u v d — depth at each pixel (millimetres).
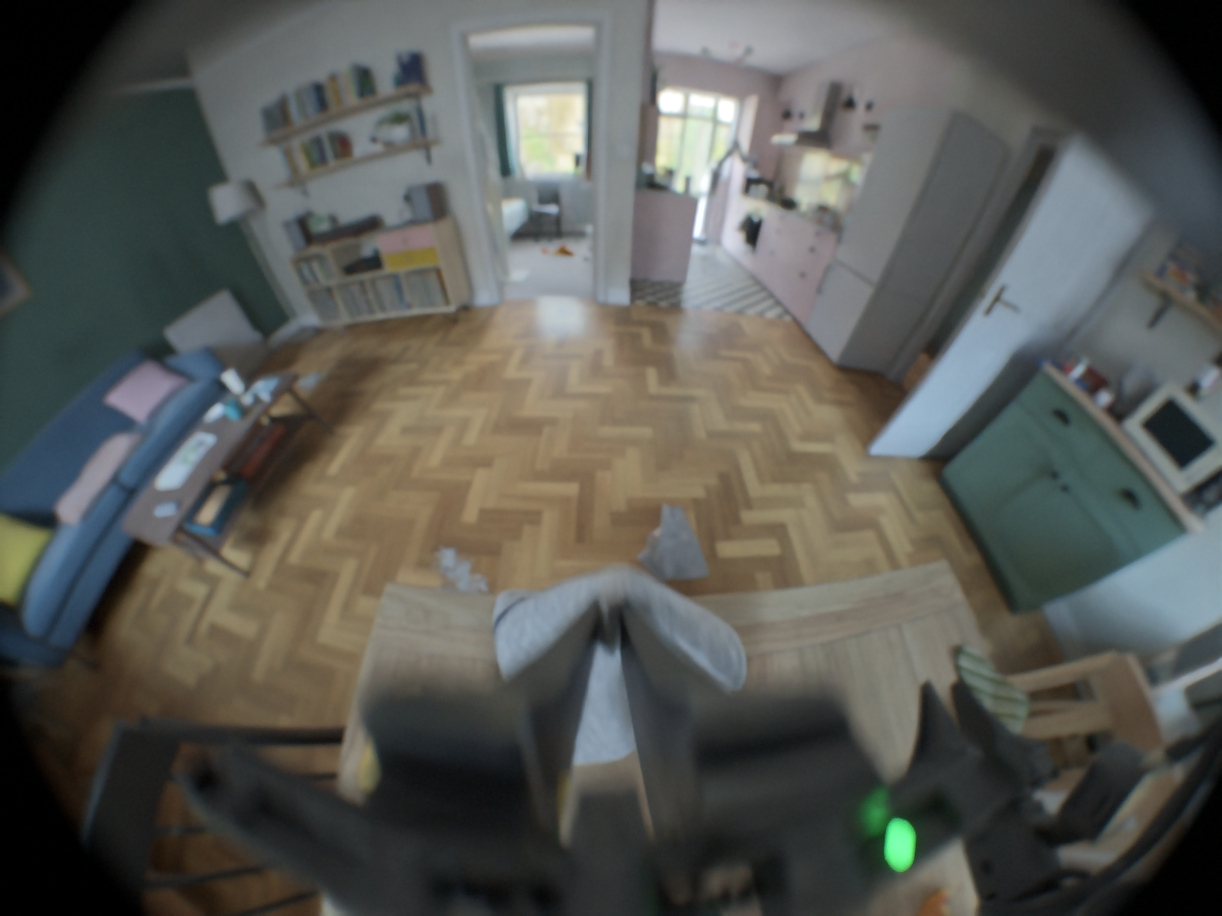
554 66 2710
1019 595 839
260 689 584
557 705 53
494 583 994
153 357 929
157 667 450
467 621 278
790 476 1395
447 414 1532
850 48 1538
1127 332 497
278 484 1135
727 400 1741
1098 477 558
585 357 1943
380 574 952
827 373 2074
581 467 1358
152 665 443
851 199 2231
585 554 1096
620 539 1145
